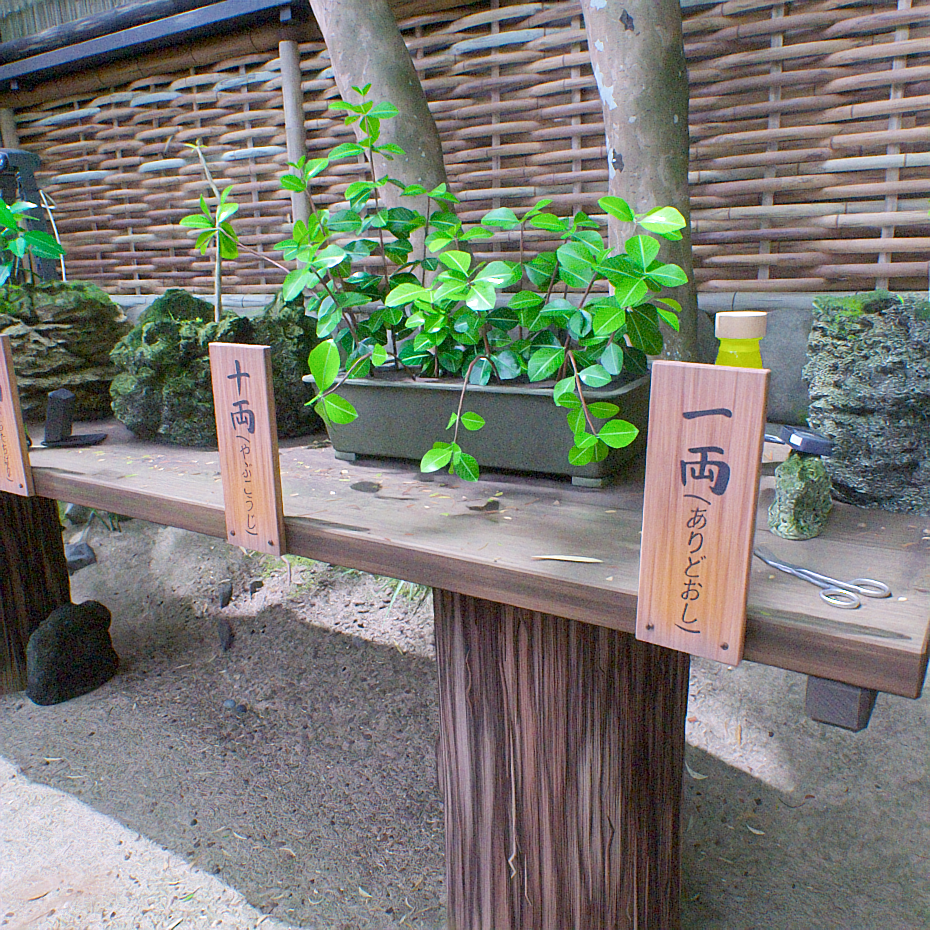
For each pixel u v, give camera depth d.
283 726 1.791
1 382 1.179
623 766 0.993
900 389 0.831
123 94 3.160
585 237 1.035
